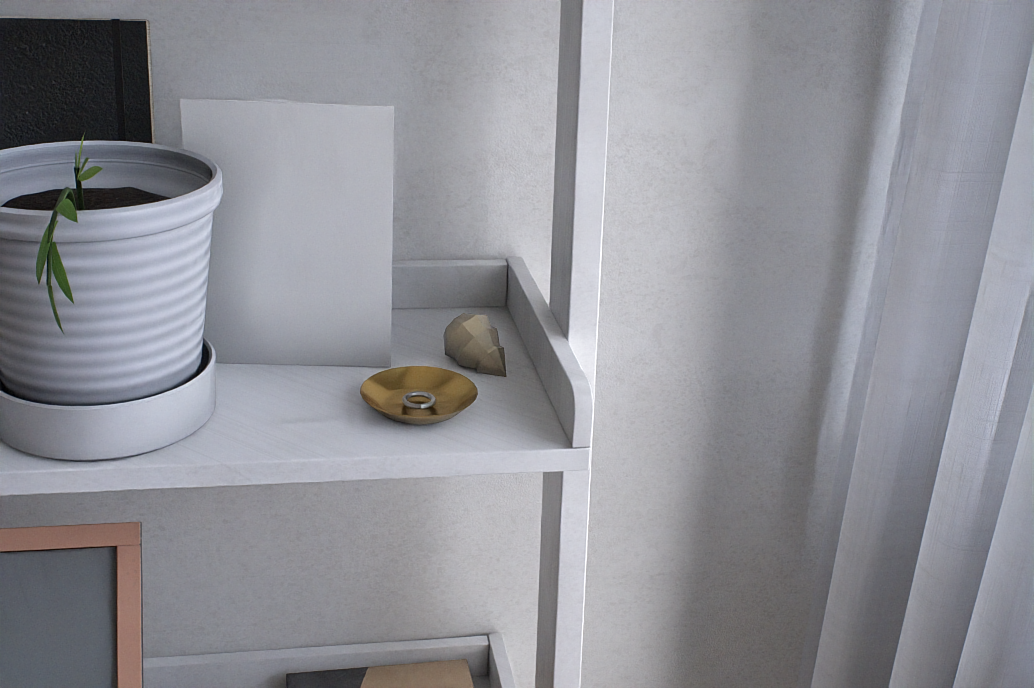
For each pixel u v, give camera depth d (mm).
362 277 783
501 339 861
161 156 733
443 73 856
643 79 883
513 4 845
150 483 678
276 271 779
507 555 1026
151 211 626
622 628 1077
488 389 785
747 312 973
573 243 757
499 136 881
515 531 1017
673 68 883
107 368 658
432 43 846
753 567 1075
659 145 905
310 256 776
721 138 911
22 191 706
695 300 961
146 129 812
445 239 905
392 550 1004
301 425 727
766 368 997
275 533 979
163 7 807
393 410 747
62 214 572
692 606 1081
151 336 664
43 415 660
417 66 851
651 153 906
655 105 892
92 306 638
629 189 914
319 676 1004
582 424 711
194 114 738
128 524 870
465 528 1008
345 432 722
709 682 1119
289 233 769
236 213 763
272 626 1013
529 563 1033
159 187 726
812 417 1023
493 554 1023
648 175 912
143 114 809
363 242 774
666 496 1030
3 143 798
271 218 765
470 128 875
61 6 796
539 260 925
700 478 1028
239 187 757
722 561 1067
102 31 792
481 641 1041
